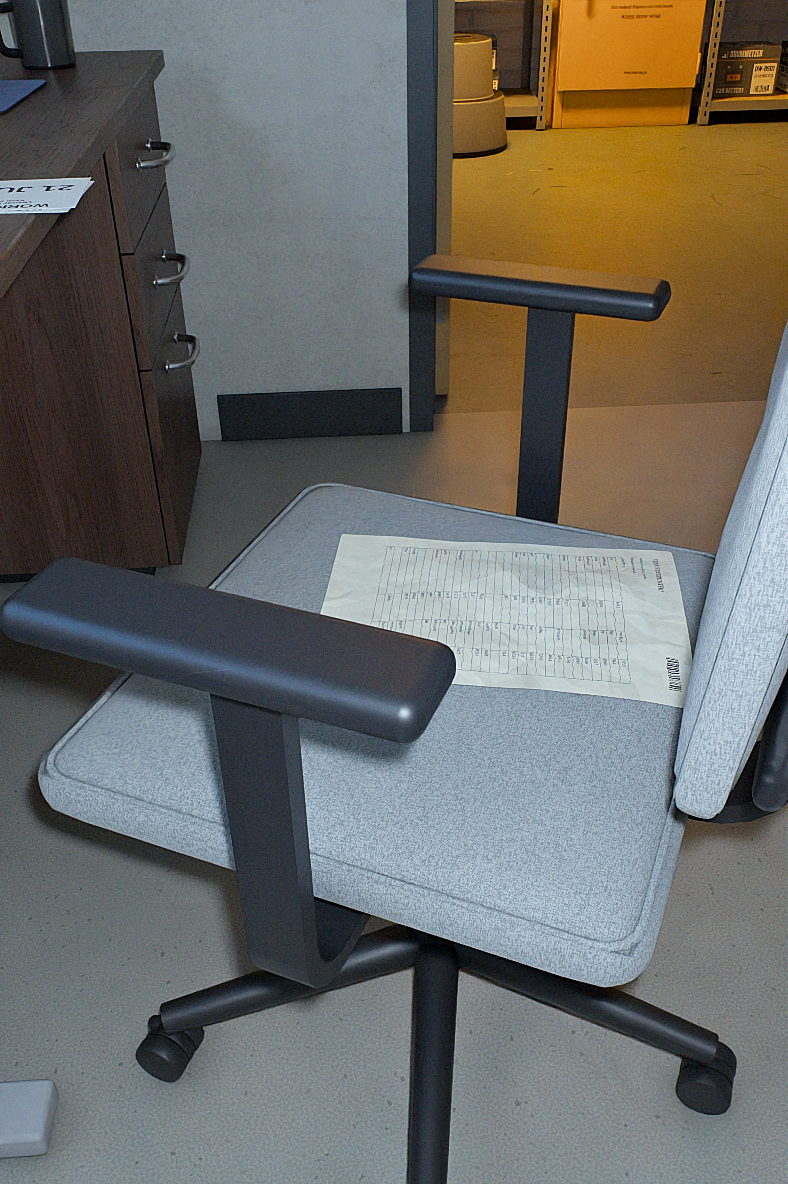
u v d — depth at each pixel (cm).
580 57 445.2
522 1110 100.3
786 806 131.9
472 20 476.2
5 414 156.3
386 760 72.0
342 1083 102.7
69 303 147.7
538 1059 104.5
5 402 155.3
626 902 63.8
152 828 71.0
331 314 204.5
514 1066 103.9
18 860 126.3
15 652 159.7
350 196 192.3
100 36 175.2
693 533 185.3
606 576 90.6
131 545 170.4
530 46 482.5
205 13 174.4
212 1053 105.5
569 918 63.0
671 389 235.5
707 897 120.5
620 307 89.6
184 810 70.9
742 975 112.0
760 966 112.9
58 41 151.4
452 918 64.2
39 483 163.1
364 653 49.0
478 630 84.3
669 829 68.9
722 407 227.5
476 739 74.2
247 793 56.3
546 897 63.9
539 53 484.0
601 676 79.8
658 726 76.1
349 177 190.5
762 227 337.1
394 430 218.3
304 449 213.7
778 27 486.2
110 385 154.9
